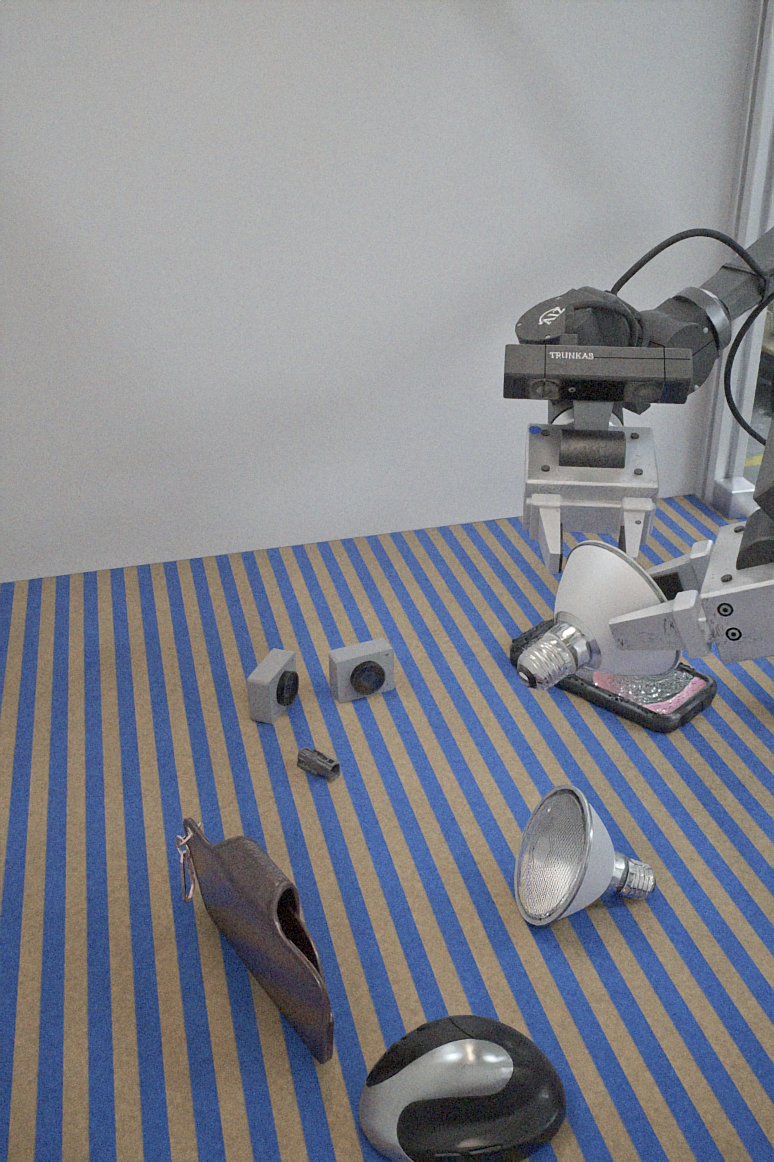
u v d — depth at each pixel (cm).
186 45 98.2
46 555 117.2
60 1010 67.6
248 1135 60.0
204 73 99.6
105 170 101.3
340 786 86.2
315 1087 62.5
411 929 72.9
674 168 114.8
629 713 92.5
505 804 84.0
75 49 96.2
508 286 116.2
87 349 108.3
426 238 111.7
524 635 102.5
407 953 71.1
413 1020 66.5
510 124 108.5
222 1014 67.1
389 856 79.1
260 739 91.9
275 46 100.1
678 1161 58.2
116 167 101.4
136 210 103.5
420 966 70.2
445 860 78.7
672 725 90.9
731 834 80.5
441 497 125.9
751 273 82.7
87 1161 58.8
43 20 94.6
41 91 97.0
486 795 84.9
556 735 91.6
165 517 118.6
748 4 109.0
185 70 99.1
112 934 73.0
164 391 112.2
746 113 112.8
